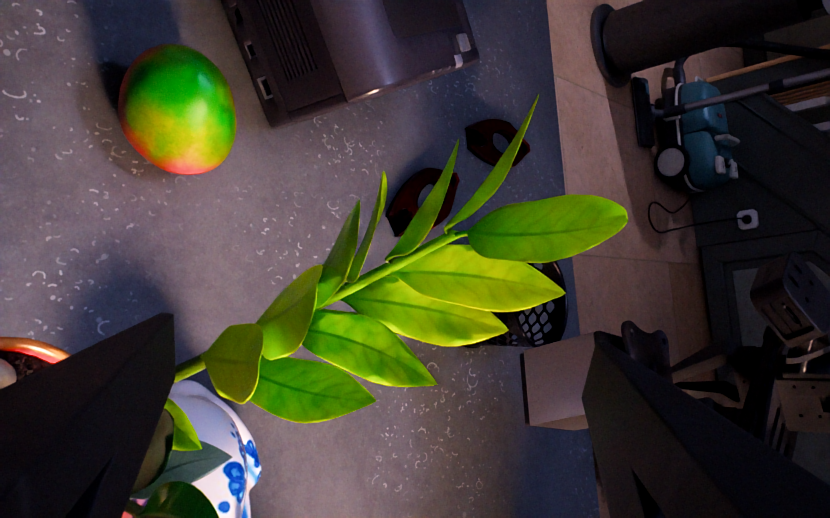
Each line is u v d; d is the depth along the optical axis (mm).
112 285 508
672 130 3287
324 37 532
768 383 590
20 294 463
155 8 562
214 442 463
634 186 3107
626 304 2899
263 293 601
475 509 771
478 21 898
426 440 726
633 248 3018
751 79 3445
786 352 533
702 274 3571
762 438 516
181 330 542
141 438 97
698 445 88
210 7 600
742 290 3438
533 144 960
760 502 79
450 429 756
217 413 482
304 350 625
